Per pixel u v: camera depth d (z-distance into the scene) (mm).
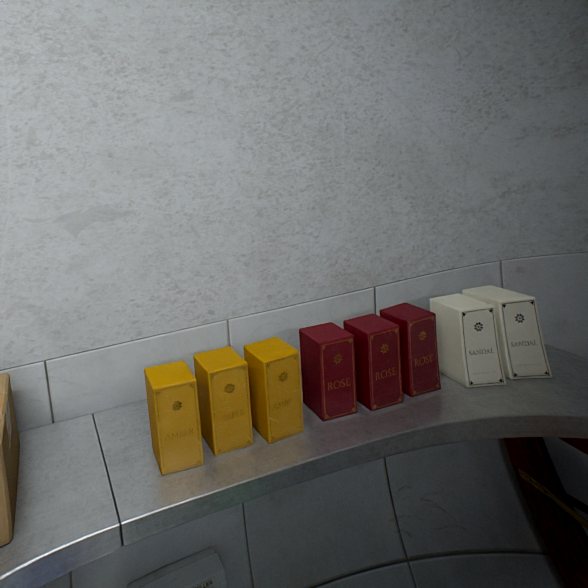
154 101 633
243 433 536
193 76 646
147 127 634
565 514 817
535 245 858
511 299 638
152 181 642
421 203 782
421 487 828
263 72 676
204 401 541
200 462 515
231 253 687
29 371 616
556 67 827
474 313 615
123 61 616
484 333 621
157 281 658
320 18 696
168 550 700
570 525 818
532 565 876
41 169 598
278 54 681
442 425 556
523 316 643
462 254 818
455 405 588
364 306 766
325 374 564
